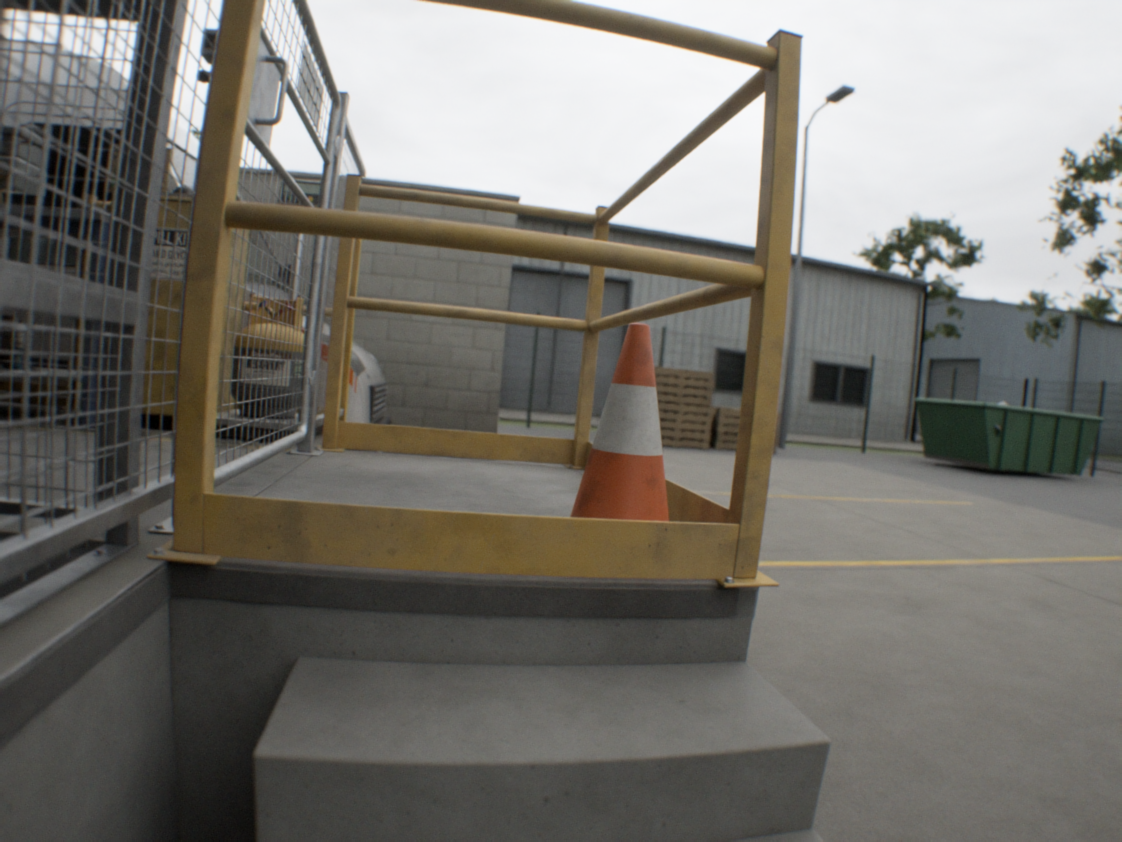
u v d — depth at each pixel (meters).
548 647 1.029
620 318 1.951
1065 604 2.940
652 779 0.778
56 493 1.157
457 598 0.988
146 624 0.823
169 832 0.887
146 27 0.804
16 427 1.907
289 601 0.937
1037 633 2.498
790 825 0.830
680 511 1.464
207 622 0.919
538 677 0.979
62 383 2.836
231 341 2.574
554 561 1.025
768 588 3.027
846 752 1.550
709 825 0.802
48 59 2.851
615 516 1.168
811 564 3.538
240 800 0.947
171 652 0.911
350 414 3.273
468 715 0.839
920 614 2.724
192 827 0.934
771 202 1.053
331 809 0.700
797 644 2.316
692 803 0.794
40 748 0.560
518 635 1.018
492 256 5.873
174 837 0.906
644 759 0.774
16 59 2.811
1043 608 2.862
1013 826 1.228
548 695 0.922
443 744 0.760
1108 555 4.213
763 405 1.076
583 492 1.222
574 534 1.028
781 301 1.069
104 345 0.883
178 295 2.200
